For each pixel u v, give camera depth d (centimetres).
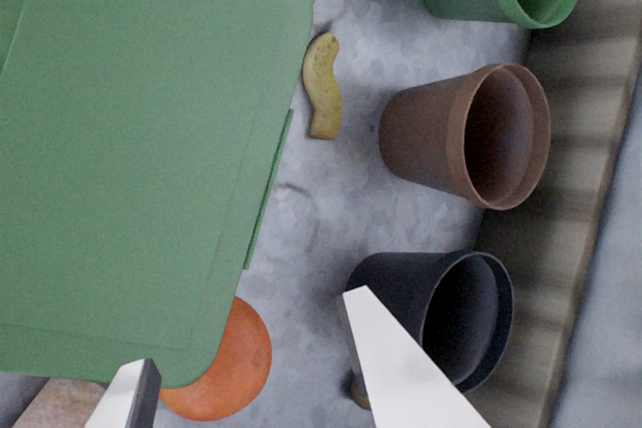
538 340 53.2
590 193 53.1
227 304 32.7
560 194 55.0
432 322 53.2
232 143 31.6
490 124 52.1
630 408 51.4
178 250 30.5
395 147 49.3
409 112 48.1
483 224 59.7
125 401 15.4
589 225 52.7
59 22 26.0
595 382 53.8
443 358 50.6
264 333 38.9
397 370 13.3
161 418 42.2
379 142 50.9
